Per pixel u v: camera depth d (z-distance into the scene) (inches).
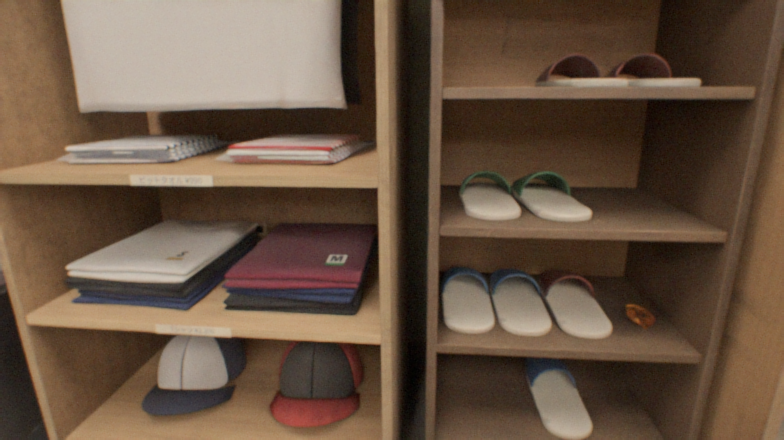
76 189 30.27
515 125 34.80
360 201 37.83
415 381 40.29
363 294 29.14
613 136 34.26
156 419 31.35
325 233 33.68
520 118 34.62
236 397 33.68
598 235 24.61
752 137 22.01
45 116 27.65
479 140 35.39
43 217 27.67
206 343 33.90
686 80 23.29
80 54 26.33
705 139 25.98
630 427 30.98
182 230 34.60
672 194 29.60
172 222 36.76
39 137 27.26
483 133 35.21
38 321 26.46
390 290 23.38
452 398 34.28
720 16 24.62
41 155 27.43
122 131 34.71
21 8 25.75
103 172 23.82
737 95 21.96
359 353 39.34
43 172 24.05
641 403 33.30
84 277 27.89
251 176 22.56
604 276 37.17
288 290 26.25
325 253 29.44
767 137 23.24
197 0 24.62
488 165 35.85
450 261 38.40
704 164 26.05
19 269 26.05
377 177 21.91
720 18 24.62
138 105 26.73
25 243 26.43
